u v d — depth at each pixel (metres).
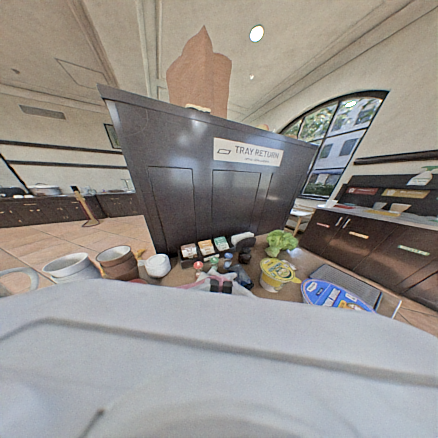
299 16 1.019
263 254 0.532
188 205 0.440
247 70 1.527
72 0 0.949
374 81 1.186
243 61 1.412
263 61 1.408
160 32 1.140
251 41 1.204
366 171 1.341
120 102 0.254
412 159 1.085
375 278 1.107
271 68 1.494
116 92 0.245
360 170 1.379
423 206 1.070
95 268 0.324
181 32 1.144
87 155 2.619
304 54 1.323
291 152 0.538
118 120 0.266
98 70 1.564
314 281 0.326
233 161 0.432
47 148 2.341
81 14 1.030
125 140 0.286
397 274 0.993
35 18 1.062
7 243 1.720
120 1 0.840
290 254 0.535
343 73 1.353
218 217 0.534
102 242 1.791
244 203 0.563
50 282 1.095
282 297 0.337
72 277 0.275
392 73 1.094
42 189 2.232
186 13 1.013
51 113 2.173
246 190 0.529
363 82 1.245
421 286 0.902
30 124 2.136
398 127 1.119
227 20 1.052
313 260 0.497
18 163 2.266
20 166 2.305
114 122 0.265
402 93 1.071
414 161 1.082
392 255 0.997
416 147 1.061
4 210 2.094
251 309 0.058
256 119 2.539
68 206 2.436
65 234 2.022
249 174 0.494
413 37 0.984
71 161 2.559
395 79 1.087
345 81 1.351
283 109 2.009
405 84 1.051
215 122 0.349
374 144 1.258
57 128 2.281
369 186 1.324
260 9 0.981
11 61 1.462
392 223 0.964
